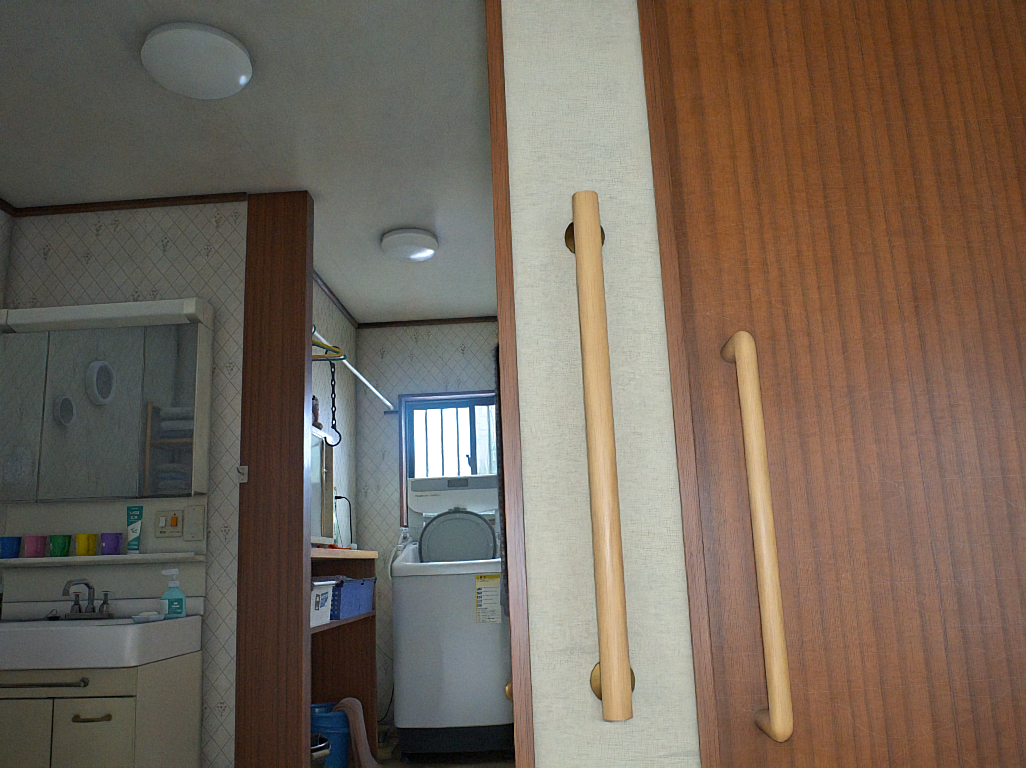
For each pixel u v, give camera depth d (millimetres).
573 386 1010
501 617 3947
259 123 2664
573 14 1118
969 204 1092
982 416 1033
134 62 2306
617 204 1057
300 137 2765
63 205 3163
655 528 970
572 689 937
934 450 1026
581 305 962
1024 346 1049
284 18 2156
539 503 982
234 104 2547
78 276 3119
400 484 4705
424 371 4845
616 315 1026
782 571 1004
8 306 3106
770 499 939
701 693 922
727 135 1127
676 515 972
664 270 1028
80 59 2276
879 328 1062
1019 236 1080
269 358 3018
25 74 2328
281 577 2851
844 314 1068
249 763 2726
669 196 1048
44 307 3098
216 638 2816
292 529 2884
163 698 2497
